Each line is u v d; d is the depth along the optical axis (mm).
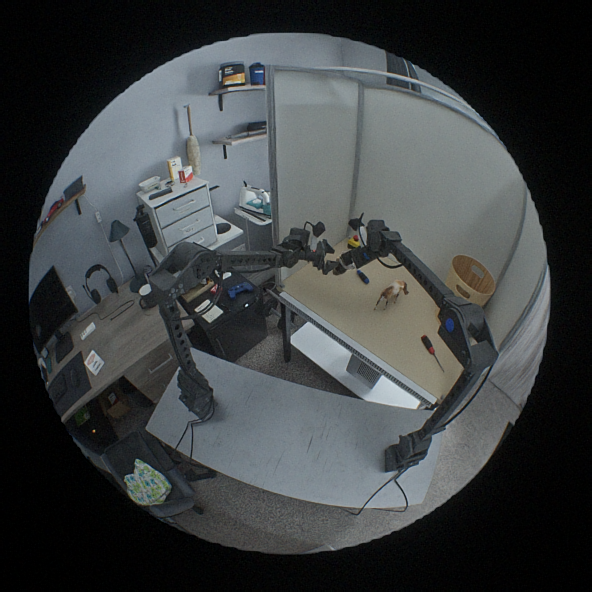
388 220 1226
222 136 1244
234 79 877
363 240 836
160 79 671
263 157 1556
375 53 994
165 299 449
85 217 882
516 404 1120
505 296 670
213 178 1387
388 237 667
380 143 986
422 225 1085
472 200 797
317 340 1586
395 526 720
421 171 923
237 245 1854
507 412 1136
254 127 1260
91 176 783
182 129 1035
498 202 681
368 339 987
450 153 750
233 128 1256
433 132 745
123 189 992
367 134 1002
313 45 1026
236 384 846
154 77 618
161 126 931
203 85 908
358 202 1304
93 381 792
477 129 531
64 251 846
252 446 685
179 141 1073
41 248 659
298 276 1255
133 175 993
